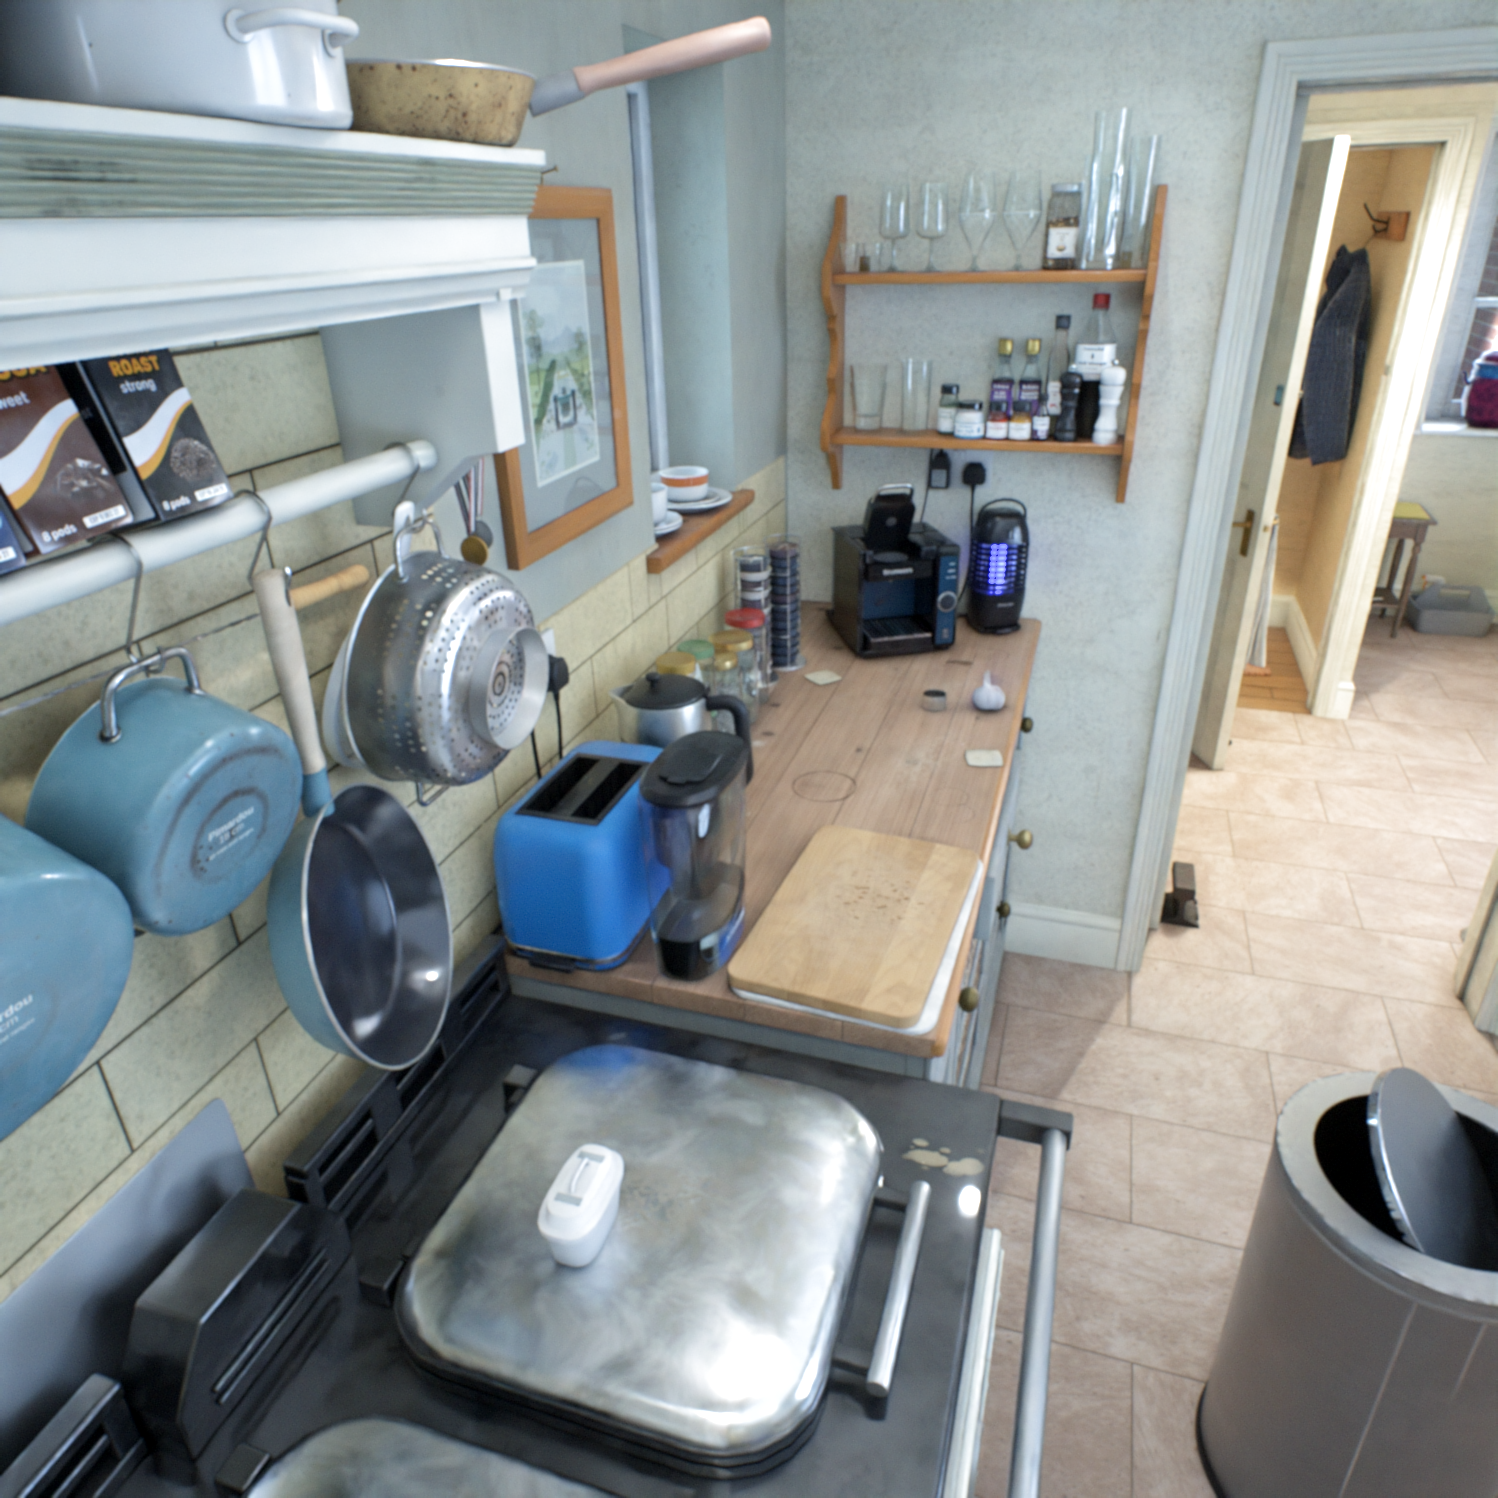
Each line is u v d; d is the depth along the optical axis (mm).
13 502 618
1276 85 1898
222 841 771
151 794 699
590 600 1576
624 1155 1042
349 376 987
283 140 633
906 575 2199
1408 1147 1362
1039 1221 1039
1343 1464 1417
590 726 1628
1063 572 2403
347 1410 884
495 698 1037
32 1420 813
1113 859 2673
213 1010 952
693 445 2145
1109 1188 2165
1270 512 3343
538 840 1266
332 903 973
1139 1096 2388
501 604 1014
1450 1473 1363
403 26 1046
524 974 1378
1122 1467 1684
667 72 888
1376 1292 1293
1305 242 3040
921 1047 1223
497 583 1014
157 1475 841
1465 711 4146
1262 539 3381
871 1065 1285
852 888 1441
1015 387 2266
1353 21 1840
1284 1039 2539
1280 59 1881
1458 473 4807
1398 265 3823
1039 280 2051
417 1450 800
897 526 2213
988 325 2230
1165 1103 2367
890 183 2173
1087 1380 1810
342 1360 923
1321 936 2893
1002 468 2347
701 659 1739
